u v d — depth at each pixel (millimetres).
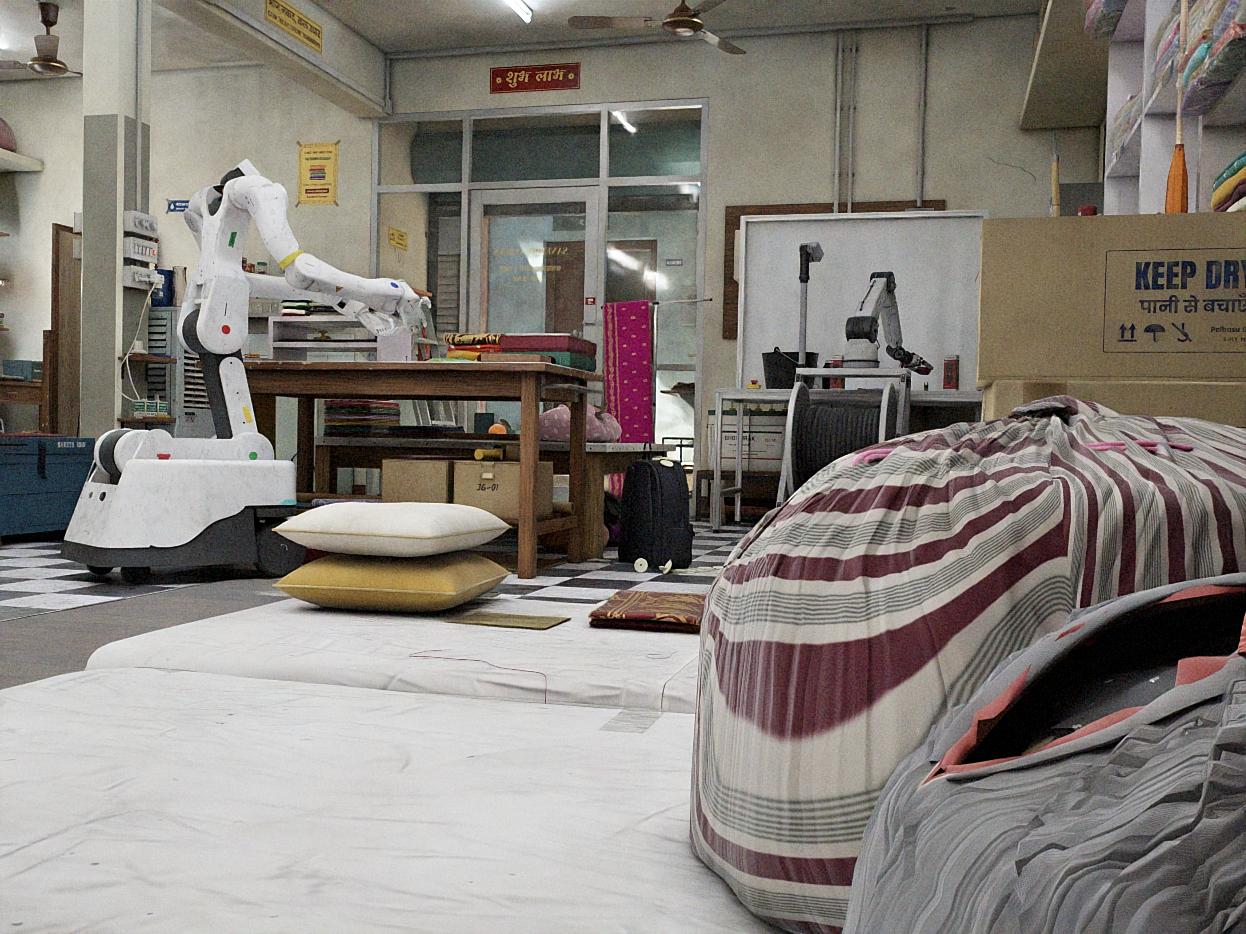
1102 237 1366
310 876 1024
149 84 5588
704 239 7445
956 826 548
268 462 3796
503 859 1073
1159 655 677
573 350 4295
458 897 984
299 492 4790
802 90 7273
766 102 7329
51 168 8650
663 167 8153
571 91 7645
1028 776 544
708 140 7426
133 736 1484
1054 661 645
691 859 1084
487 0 6900
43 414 5973
